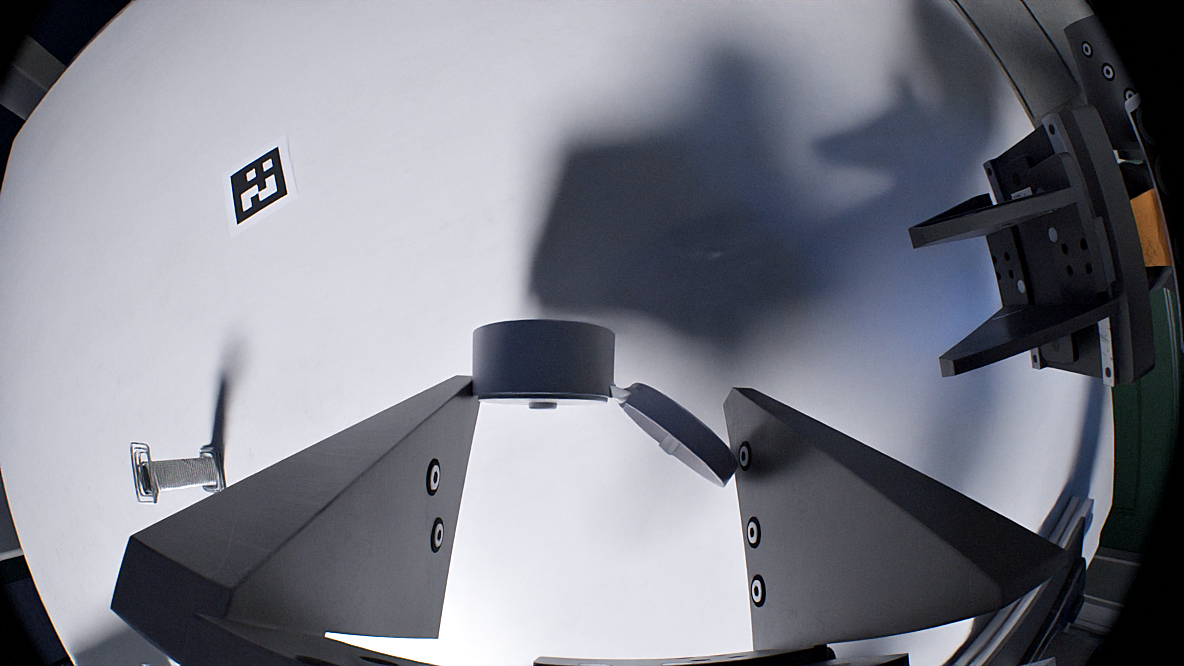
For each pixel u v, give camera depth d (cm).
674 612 15.8
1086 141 5.4
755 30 20.1
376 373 16.3
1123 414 31.8
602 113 18.4
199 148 16.9
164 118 17.0
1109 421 20.0
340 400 16.0
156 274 15.9
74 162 16.1
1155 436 21.5
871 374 17.8
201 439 15.2
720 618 15.9
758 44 19.9
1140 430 26.3
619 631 15.6
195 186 16.6
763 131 19.0
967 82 22.2
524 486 16.1
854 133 19.6
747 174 18.6
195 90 17.3
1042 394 18.9
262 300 16.3
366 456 5.9
